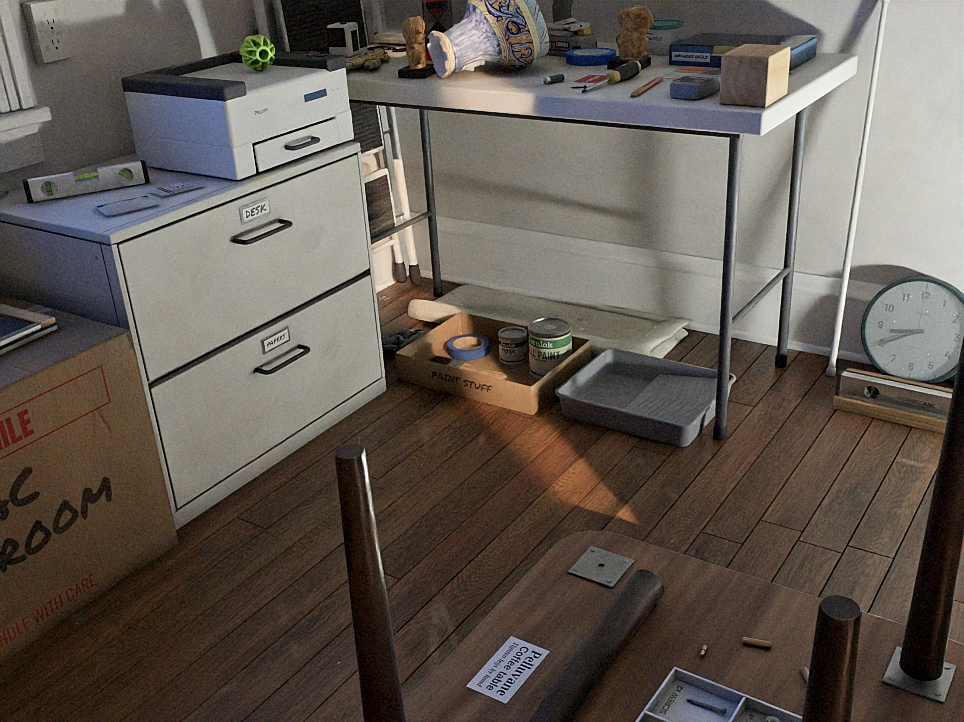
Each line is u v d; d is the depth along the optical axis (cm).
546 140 282.2
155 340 190.1
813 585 179.2
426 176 291.6
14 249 195.6
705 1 243.0
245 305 207.7
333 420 239.2
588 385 247.5
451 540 196.8
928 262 238.7
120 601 185.5
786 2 233.0
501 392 241.6
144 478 189.6
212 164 204.7
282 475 221.3
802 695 104.9
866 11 224.5
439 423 238.1
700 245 269.2
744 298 265.9
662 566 125.0
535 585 123.0
